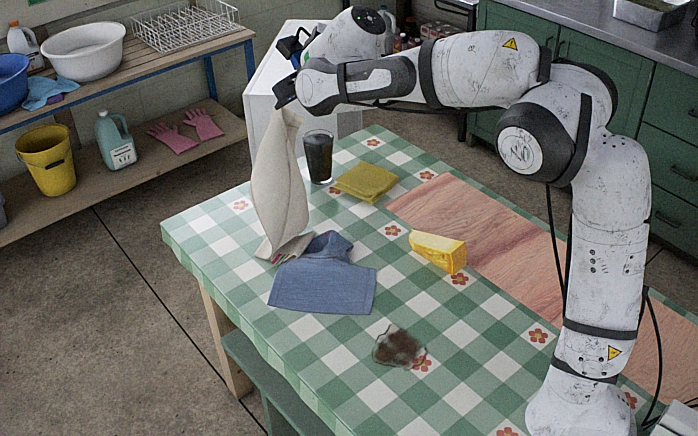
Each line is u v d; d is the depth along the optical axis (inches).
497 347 50.82
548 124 28.62
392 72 34.73
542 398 42.55
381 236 62.40
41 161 98.55
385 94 35.51
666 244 102.14
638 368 48.27
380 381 48.50
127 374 84.68
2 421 77.71
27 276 100.84
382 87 35.49
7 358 86.56
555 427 41.60
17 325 91.88
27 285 99.08
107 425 77.88
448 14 148.28
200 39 105.94
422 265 58.93
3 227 97.99
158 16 105.50
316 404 48.35
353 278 57.36
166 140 116.96
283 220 57.25
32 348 88.21
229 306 56.22
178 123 123.21
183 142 116.17
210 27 103.80
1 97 84.61
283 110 52.71
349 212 65.57
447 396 47.16
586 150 28.97
